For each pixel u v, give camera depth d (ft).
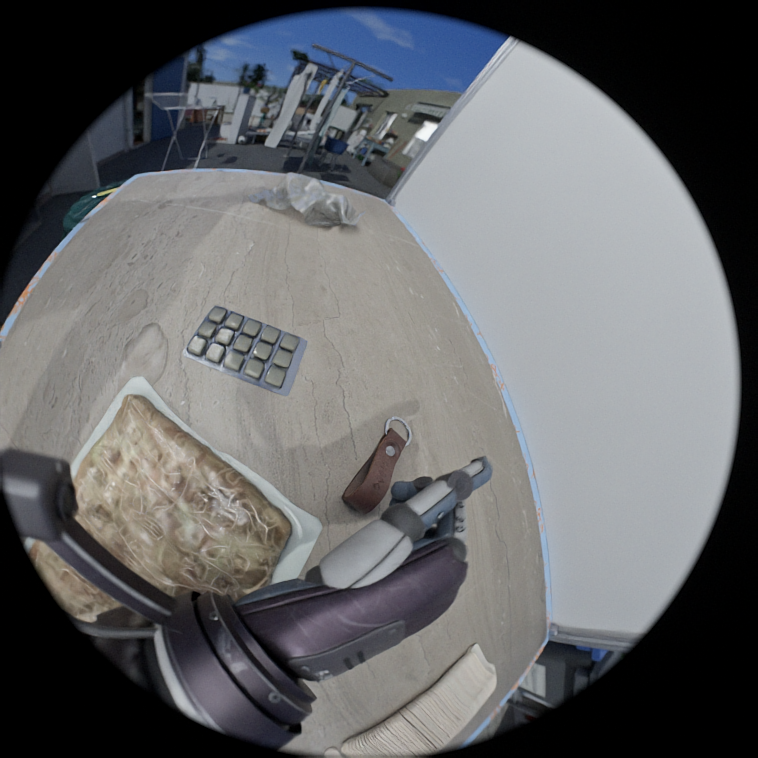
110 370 0.378
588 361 0.748
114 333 0.412
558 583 0.683
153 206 0.640
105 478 0.243
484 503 0.764
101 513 0.205
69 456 0.225
